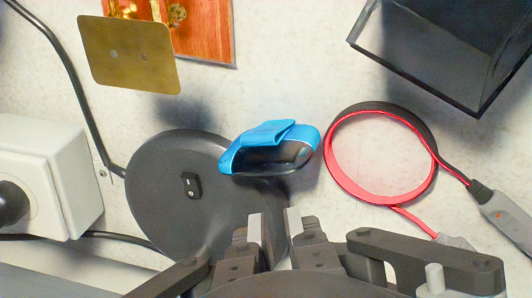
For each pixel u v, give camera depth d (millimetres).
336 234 513
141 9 454
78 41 511
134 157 528
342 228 507
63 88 544
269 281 132
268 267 236
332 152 470
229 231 523
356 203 489
